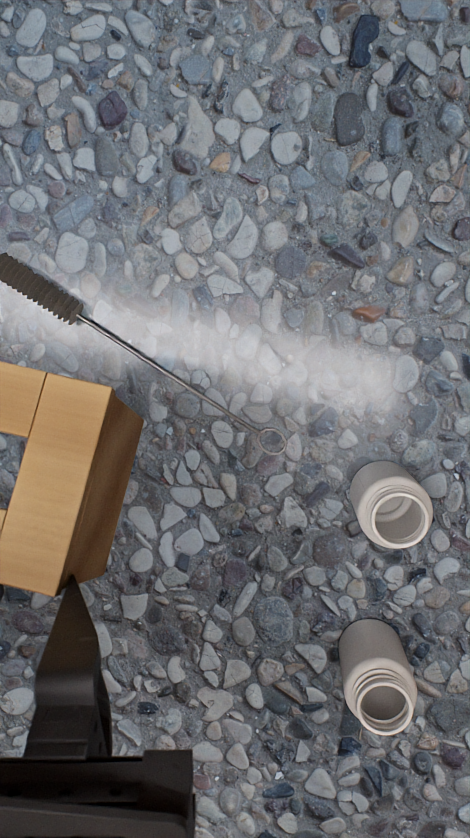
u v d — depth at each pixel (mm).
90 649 221
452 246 452
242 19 451
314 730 498
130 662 508
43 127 472
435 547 475
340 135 452
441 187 449
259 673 498
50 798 192
